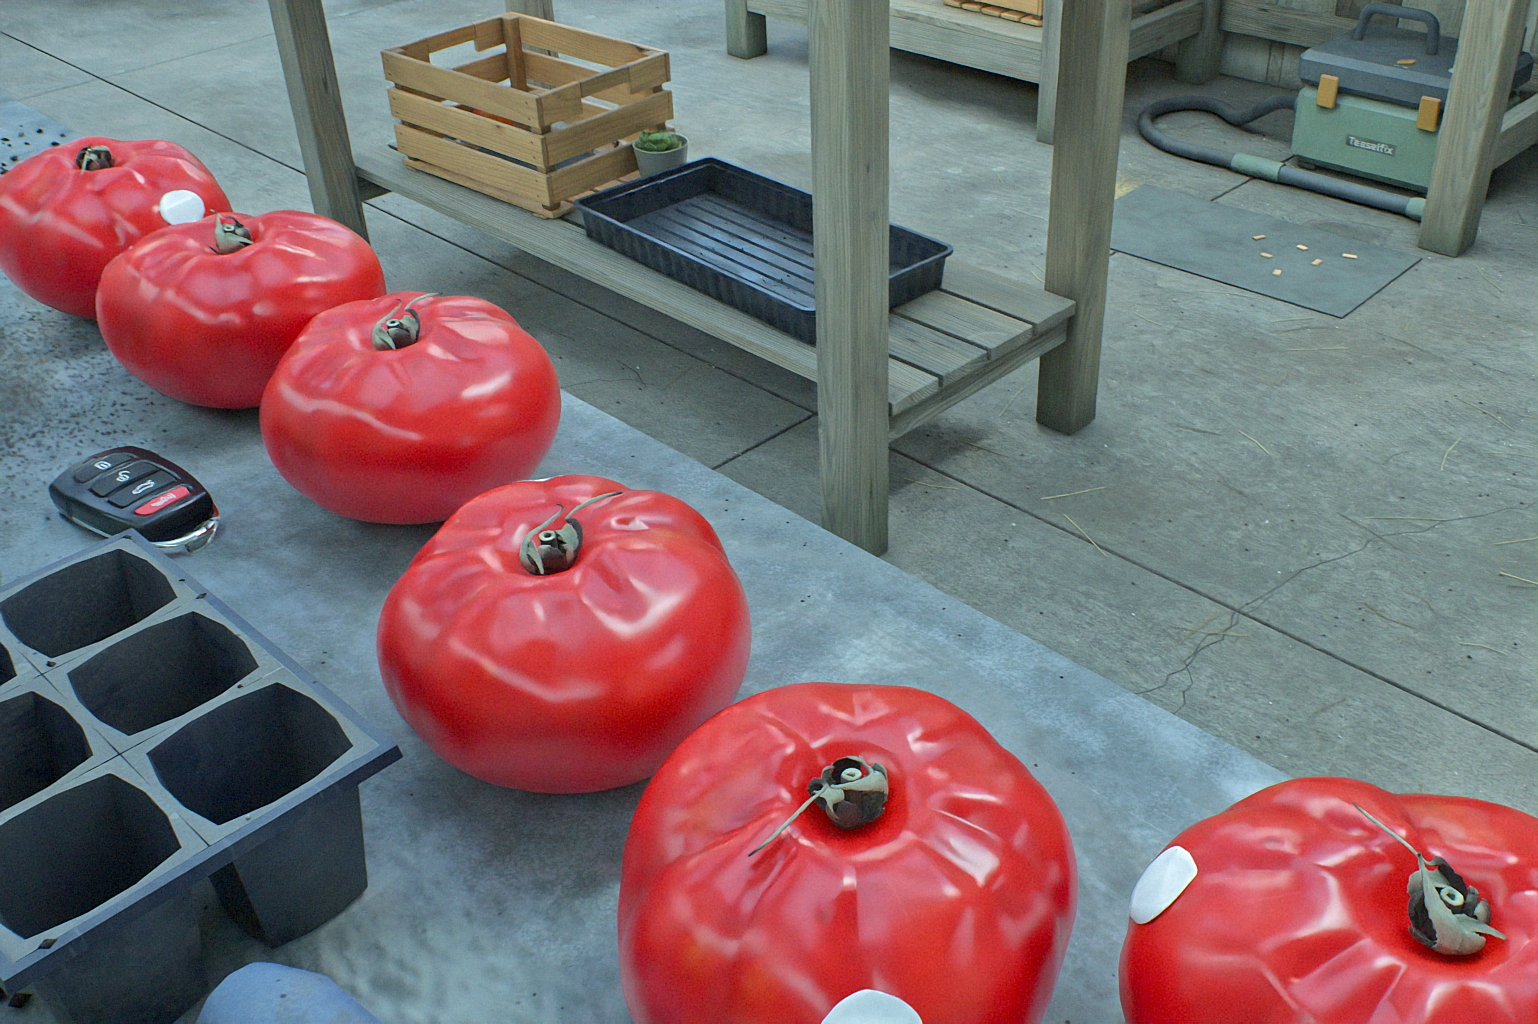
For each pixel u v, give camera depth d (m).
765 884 0.302
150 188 0.640
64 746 0.384
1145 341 2.443
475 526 0.412
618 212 2.351
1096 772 0.414
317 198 2.627
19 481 0.564
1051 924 0.309
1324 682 1.736
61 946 0.313
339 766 0.355
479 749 0.374
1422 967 0.277
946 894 0.296
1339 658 1.775
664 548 0.398
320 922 0.377
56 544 0.528
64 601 0.430
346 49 3.963
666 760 0.345
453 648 0.374
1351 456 2.133
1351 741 1.654
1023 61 3.156
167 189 0.644
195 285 0.554
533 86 2.716
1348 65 2.852
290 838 0.355
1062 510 2.049
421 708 0.382
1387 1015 0.271
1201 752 0.419
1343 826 0.308
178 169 0.654
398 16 4.206
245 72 3.830
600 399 2.354
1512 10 2.419
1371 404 2.250
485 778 0.387
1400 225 2.780
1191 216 2.841
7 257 0.641
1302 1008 0.275
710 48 3.847
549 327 2.564
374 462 0.477
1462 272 2.608
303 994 0.307
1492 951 0.281
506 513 0.412
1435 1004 0.269
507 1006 0.357
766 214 2.368
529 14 2.748
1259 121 3.257
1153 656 1.787
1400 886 0.297
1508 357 2.353
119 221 0.630
